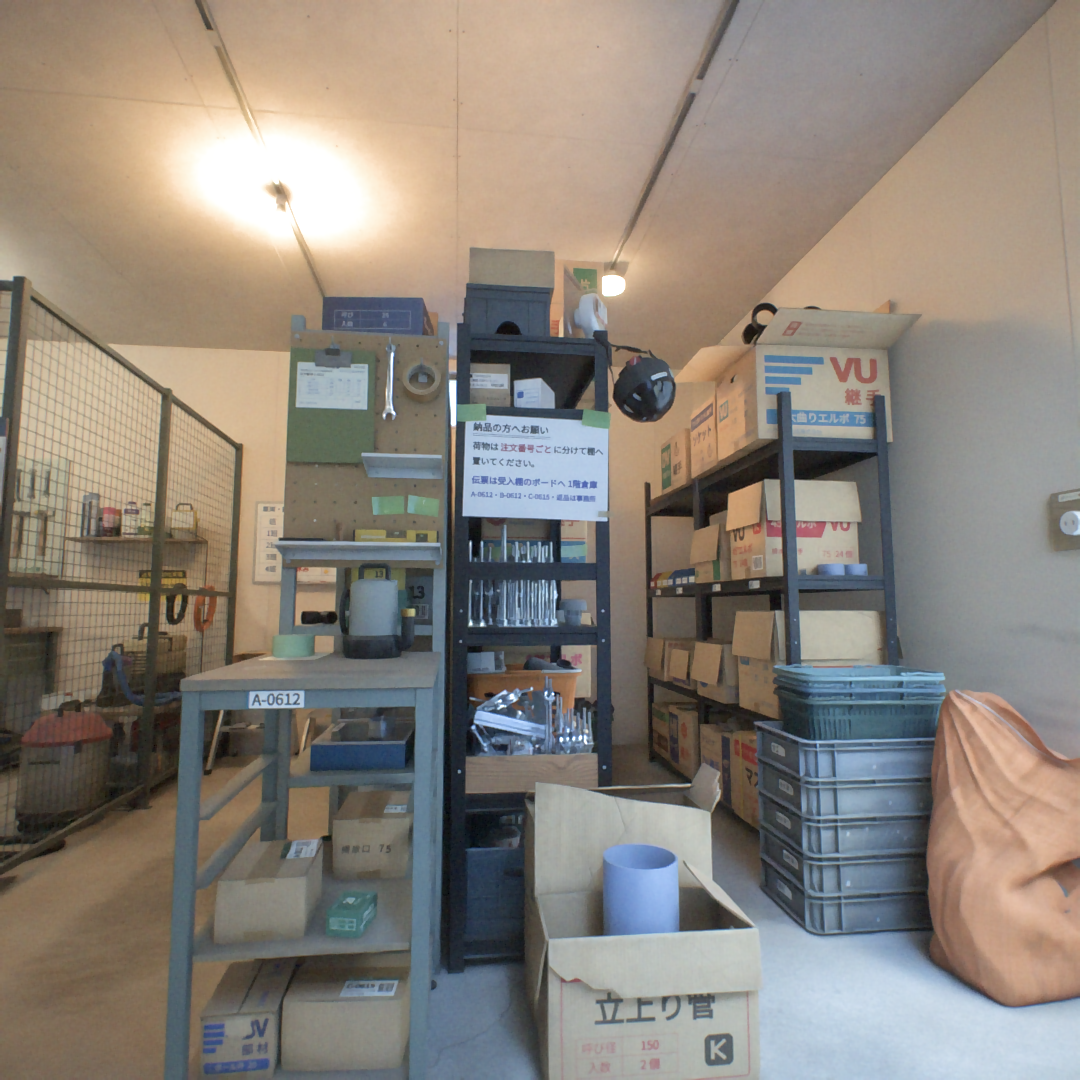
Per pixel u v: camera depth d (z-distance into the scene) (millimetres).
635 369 1954
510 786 1890
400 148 2708
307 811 3272
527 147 2702
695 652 3363
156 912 2185
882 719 2154
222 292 3942
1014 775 1834
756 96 2433
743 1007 1397
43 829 3006
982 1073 1428
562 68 2307
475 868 1901
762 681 2712
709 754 3233
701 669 3238
